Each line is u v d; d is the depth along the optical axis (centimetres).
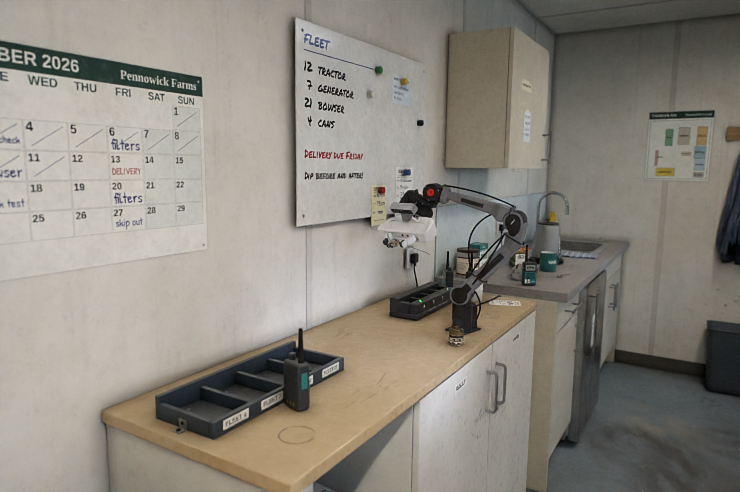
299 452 101.6
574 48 402.2
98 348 116.9
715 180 366.2
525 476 227.1
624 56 385.9
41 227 104.7
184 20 128.5
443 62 249.4
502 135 243.6
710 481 254.9
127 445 116.2
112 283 118.5
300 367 116.5
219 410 117.7
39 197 103.9
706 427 308.4
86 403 115.7
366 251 206.3
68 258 109.6
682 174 375.3
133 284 122.9
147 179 123.4
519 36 242.2
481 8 282.4
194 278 137.5
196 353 140.0
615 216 400.8
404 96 215.7
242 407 112.3
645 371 393.2
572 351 269.8
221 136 141.1
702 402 341.6
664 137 378.4
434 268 259.6
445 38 249.1
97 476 119.2
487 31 241.8
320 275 182.7
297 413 117.6
